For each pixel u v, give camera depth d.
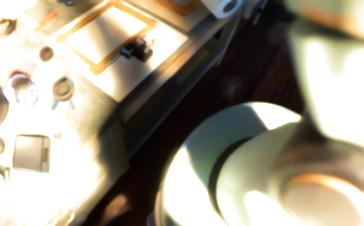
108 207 1.262
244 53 2.039
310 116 0.145
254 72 1.949
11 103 0.527
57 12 0.774
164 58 0.744
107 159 0.857
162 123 1.584
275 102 1.836
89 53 0.709
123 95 0.657
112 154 0.876
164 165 1.450
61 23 0.768
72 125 0.593
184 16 0.865
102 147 0.740
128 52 0.711
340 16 0.067
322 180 0.112
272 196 0.171
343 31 0.074
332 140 0.107
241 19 2.296
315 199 0.123
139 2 0.879
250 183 0.210
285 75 2.012
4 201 0.442
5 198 0.447
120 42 0.749
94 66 0.664
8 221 0.418
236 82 1.858
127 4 0.855
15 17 0.768
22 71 0.642
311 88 0.103
